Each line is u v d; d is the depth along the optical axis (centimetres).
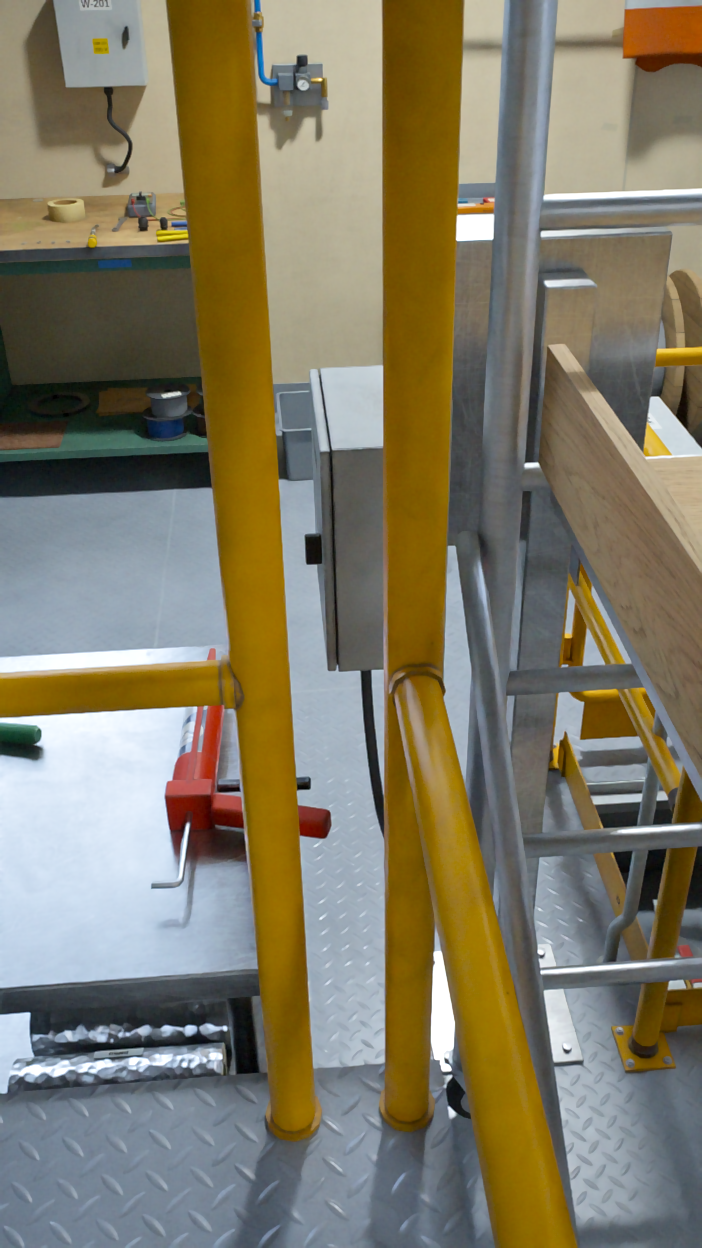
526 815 168.0
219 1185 102.1
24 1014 180.6
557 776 257.3
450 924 58.8
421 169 59.7
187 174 59.8
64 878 123.8
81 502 380.2
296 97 380.5
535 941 107.4
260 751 80.5
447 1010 202.7
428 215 61.1
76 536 359.8
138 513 372.6
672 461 118.4
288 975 93.9
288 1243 97.6
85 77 363.0
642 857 194.3
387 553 73.9
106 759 141.0
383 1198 100.8
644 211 106.7
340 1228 98.6
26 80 374.1
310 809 126.5
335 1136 105.9
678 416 404.3
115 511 374.1
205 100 57.2
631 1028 199.0
